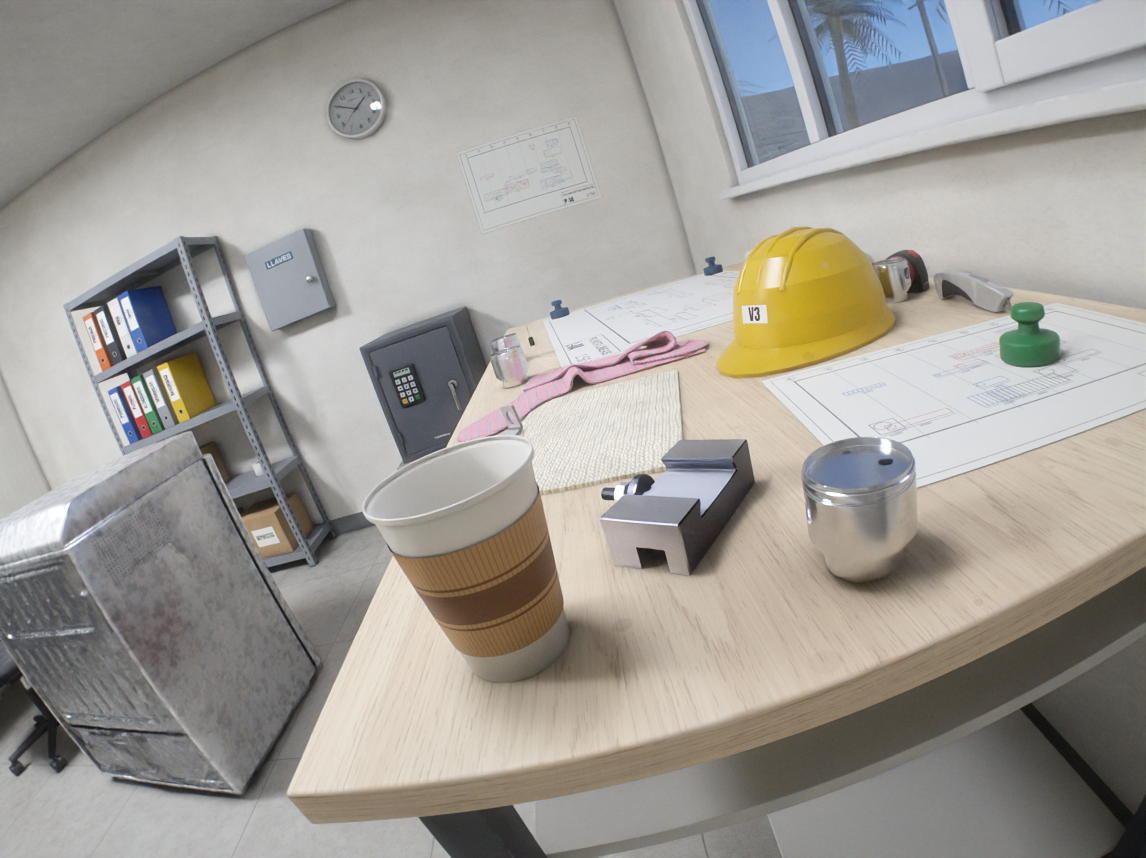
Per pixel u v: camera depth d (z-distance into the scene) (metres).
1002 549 0.239
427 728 0.258
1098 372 0.353
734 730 0.217
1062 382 0.363
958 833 0.599
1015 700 0.323
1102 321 0.439
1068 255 0.550
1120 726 0.561
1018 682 0.333
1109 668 0.589
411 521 0.232
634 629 0.291
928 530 0.278
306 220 2.540
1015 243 0.644
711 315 1.043
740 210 1.775
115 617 1.078
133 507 1.227
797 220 1.376
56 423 2.805
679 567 0.324
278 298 2.563
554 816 0.378
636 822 0.354
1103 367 0.357
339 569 2.616
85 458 2.883
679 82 1.867
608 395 0.721
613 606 0.316
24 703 1.979
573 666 0.277
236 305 2.613
